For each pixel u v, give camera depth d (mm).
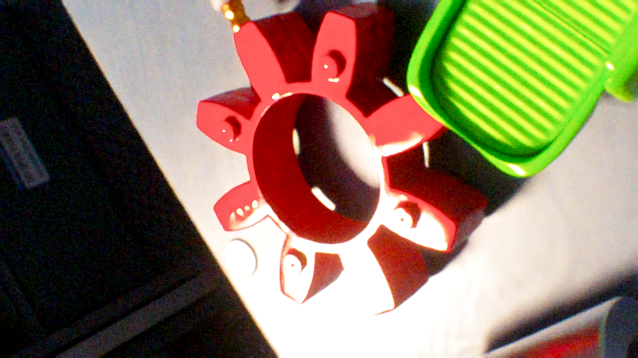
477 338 207
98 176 1685
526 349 170
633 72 131
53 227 1555
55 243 1542
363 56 181
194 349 1705
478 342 207
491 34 156
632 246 174
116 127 1626
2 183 1521
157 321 1459
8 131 1582
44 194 1575
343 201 219
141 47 247
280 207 210
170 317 1557
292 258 205
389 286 193
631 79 134
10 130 1586
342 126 211
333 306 233
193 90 239
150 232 1665
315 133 217
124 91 258
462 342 210
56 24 1644
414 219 180
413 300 216
